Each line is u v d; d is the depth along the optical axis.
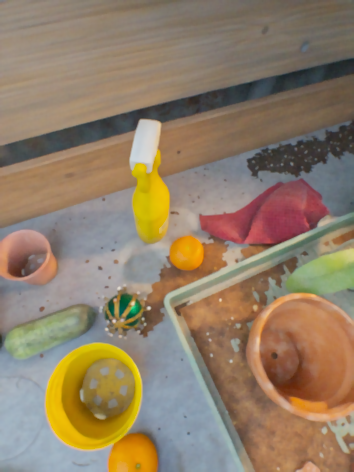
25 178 0.461
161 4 0.337
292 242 0.496
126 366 0.445
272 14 0.403
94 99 0.415
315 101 0.582
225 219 0.565
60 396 0.359
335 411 0.311
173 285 0.506
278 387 0.396
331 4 0.422
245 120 0.550
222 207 0.584
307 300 0.371
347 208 0.591
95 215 0.568
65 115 0.420
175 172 0.614
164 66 0.412
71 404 0.381
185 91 0.467
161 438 0.404
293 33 0.446
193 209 0.580
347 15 0.452
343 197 0.603
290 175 0.626
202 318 0.475
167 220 0.512
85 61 0.362
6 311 0.479
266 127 0.597
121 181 0.568
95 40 0.345
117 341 0.462
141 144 0.324
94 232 0.551
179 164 0.594
